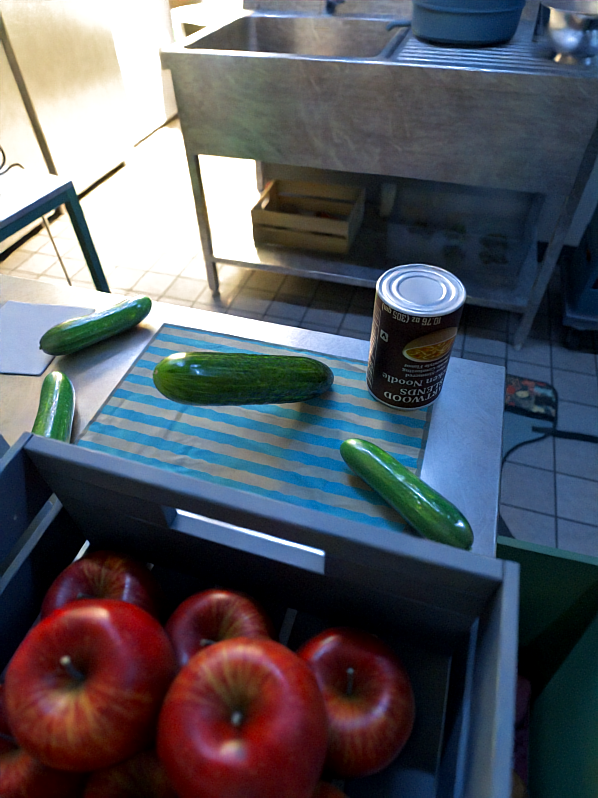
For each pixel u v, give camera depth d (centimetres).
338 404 48.6
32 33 215.6
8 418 48.6
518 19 141.7
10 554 35.0
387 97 138.2
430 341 41.5
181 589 36.0
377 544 24.8
